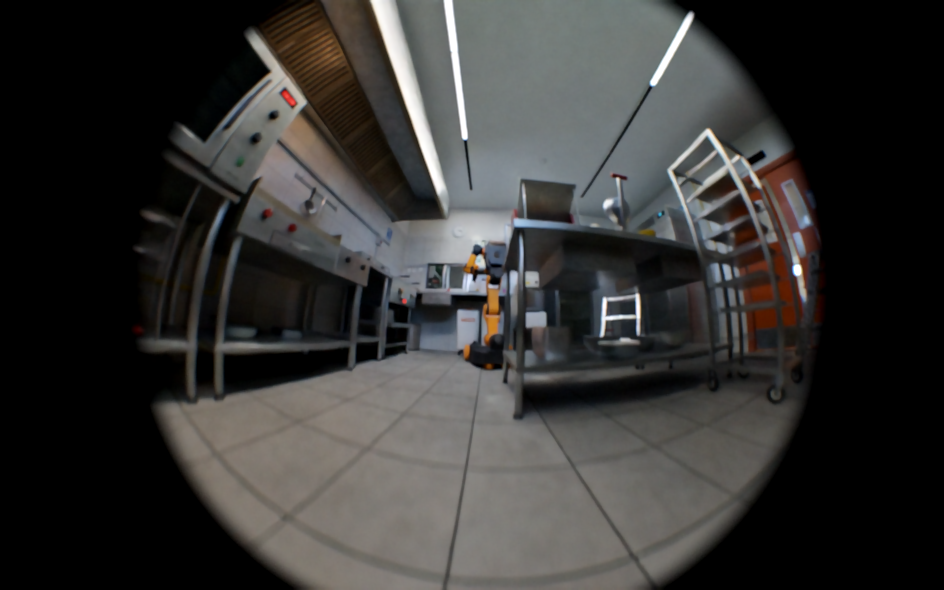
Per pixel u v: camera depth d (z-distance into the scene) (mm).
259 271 897
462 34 863
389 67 781
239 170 342
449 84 1361
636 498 213
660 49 568
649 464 302
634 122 1424
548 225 850
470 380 1357
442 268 6708
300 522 127
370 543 143
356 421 558
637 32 528
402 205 2785
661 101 1043
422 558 138
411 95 1132
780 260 725
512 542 178
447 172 2715
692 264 906
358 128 1401
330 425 481
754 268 1029
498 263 2167
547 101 1479
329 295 1678
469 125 1885
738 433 227
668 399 664
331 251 974
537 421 691
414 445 487
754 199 942
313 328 1386
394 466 370
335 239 998
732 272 712
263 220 511
